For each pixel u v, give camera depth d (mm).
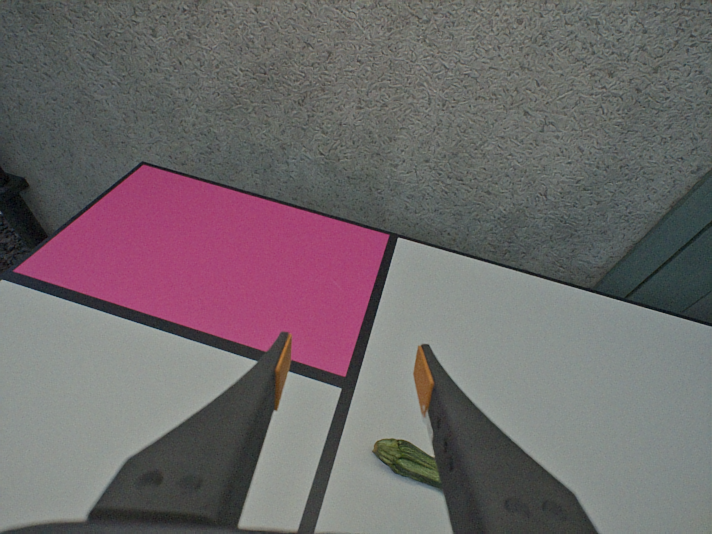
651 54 532
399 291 540
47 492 333
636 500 395
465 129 676
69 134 941
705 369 521
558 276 864
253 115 767
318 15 605
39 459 348
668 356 528
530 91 605
